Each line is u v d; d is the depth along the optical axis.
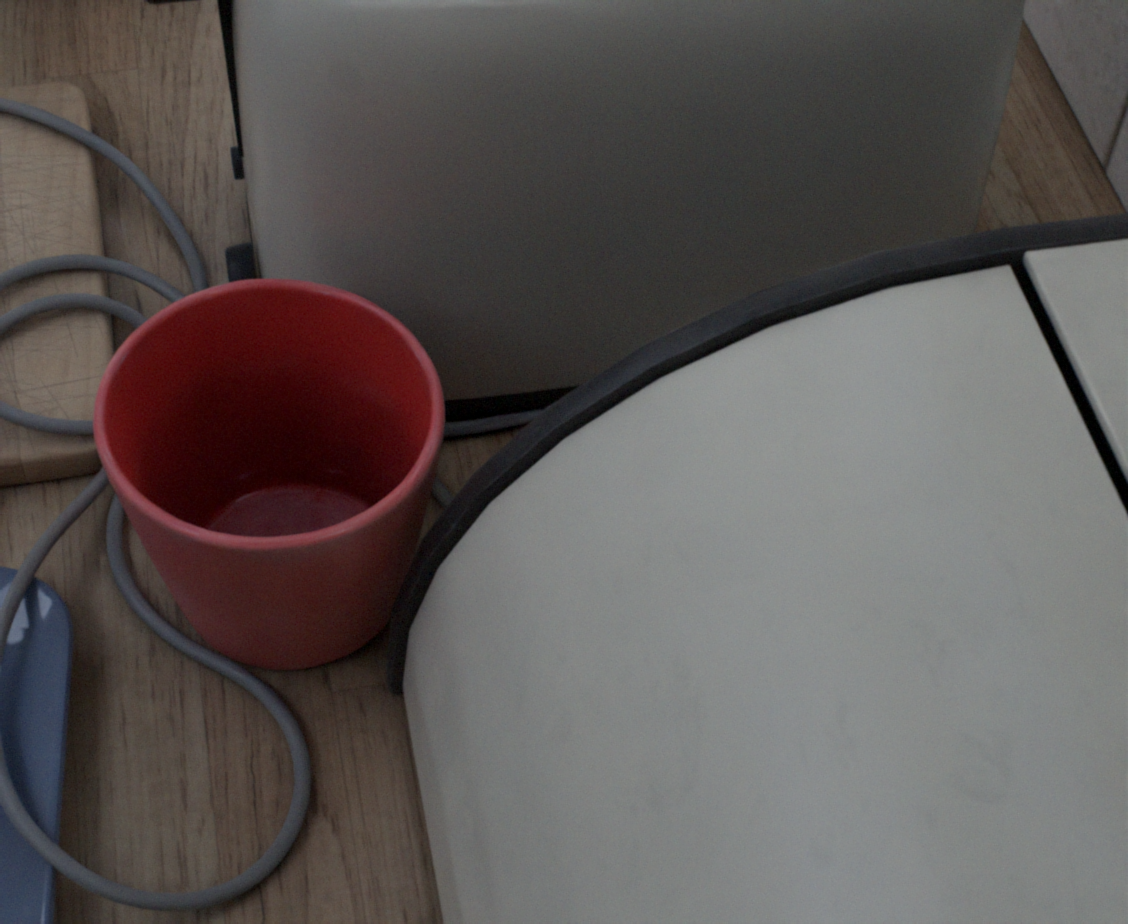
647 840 0.471
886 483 0.483
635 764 0.482
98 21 0.843
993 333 0.505
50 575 0.663
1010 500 0.473
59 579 0.662
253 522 0.670
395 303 0.654
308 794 0.611
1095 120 0.802
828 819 0.443
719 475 0.503
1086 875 0.415
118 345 0.728
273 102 0.599
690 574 0.494
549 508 0.537
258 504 0.675
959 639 0.454
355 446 0.659
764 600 0.479
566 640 0.515
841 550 0.476
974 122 0.649
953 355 0.501
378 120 0.591
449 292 0.651
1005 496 0.474
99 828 0.605
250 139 0.634
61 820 0.607
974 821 0.428
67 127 0.770
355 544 0.570
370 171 0.606
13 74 0.820
